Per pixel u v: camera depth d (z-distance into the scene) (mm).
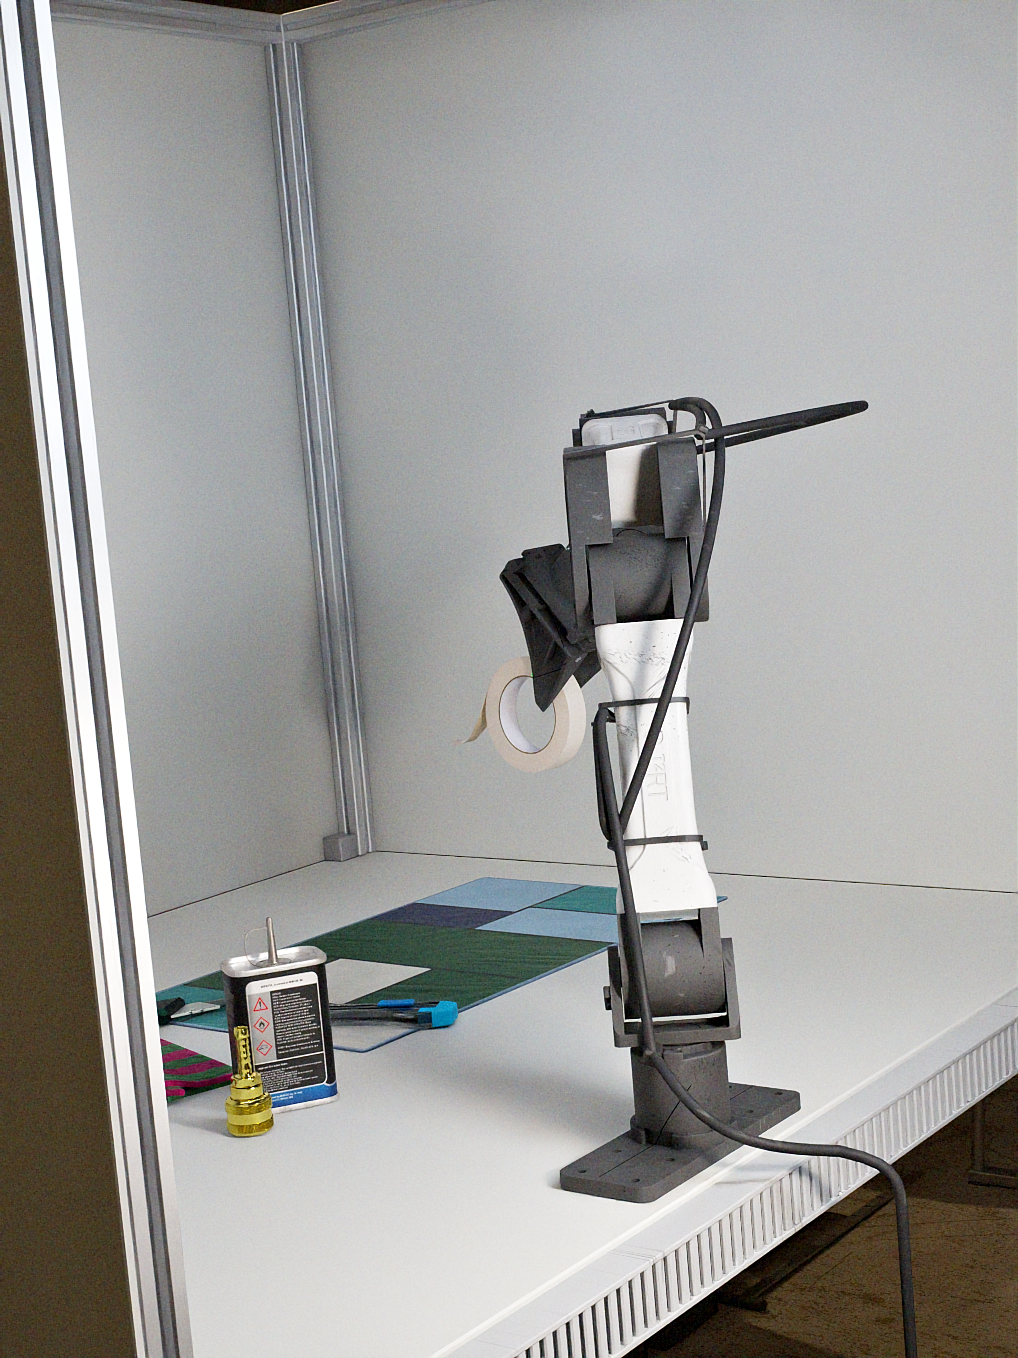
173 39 2289
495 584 2358
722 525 2180
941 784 2080
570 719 1832
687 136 2138
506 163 2268
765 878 2202
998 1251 3522
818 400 2097
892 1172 1348
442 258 2335
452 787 2435
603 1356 1219
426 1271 1260
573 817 2343
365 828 2506
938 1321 3280
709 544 1424
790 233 2088
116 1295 975
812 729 2154
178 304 2297
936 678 2067
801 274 2087
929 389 2027
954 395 2014
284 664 2432
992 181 1962
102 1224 974
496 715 1892
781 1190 1385
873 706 2111
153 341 2268
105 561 957
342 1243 1314
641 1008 1400
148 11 2228
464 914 2149
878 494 2074
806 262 2082
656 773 1438
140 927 975
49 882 961
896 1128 1509
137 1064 981
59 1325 1002
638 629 1458
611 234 2206
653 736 1417
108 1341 983
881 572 2084
